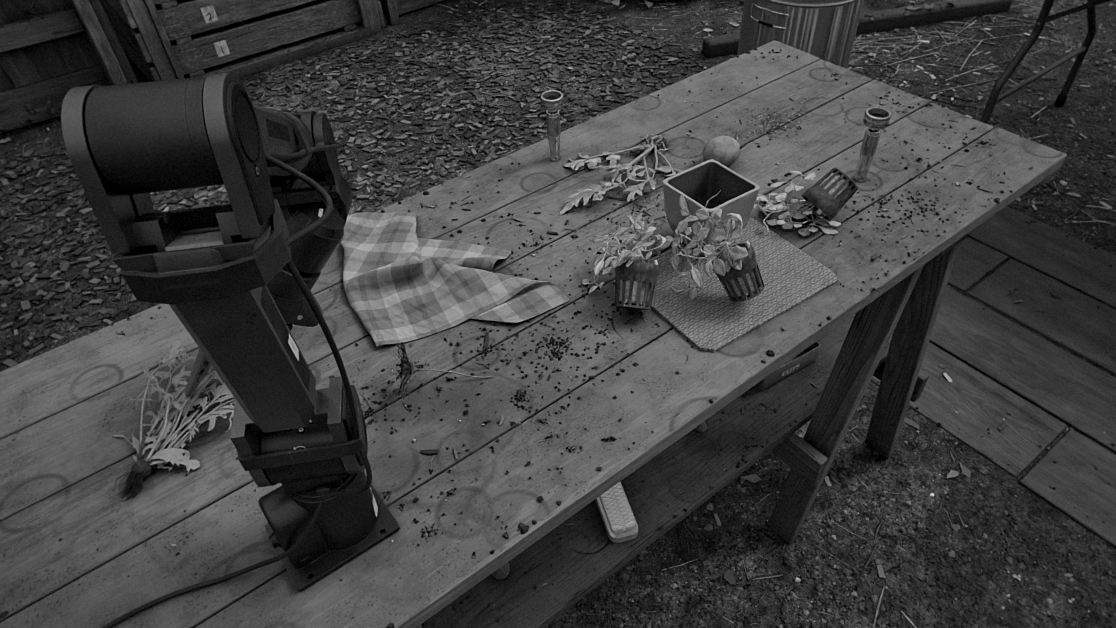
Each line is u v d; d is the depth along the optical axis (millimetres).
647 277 859
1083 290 2028
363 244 1001
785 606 1415
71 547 693
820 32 2180
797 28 2178
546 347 858
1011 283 2058
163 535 698
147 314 926
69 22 2787
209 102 392
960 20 3334
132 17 2829
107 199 402
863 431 1706
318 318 485
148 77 3103
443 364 845
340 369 520
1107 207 2292
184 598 652
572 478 727
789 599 1424
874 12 3268
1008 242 2187
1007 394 1775
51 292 2182
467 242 1008
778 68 1350
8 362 1977
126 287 2195
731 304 893
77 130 386
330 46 3351
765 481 1616
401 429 779
